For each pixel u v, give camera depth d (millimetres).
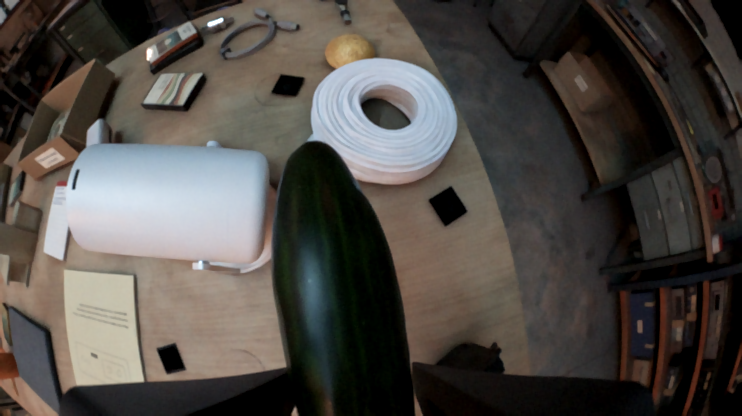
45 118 295
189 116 328
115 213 142
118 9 956
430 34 1419
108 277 265
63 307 251
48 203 293
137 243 159
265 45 362
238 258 200
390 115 329
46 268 264
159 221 158
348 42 316
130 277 267
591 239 1114
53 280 260
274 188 303
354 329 60
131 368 237
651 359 637
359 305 62
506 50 1433
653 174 612
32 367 187
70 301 250
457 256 288
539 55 1142
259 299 274
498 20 1315
